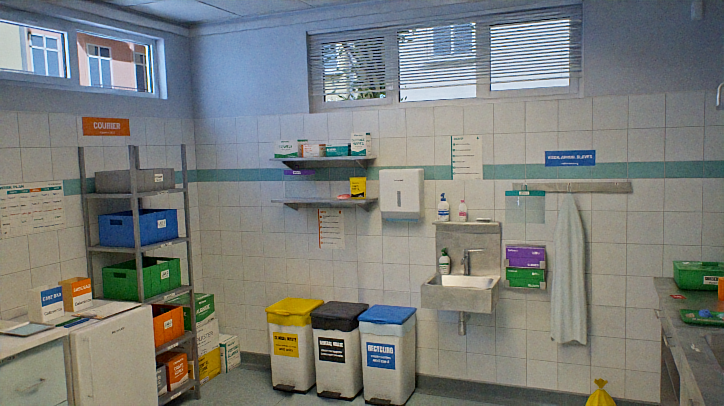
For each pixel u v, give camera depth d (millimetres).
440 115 3912
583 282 3602
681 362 2564
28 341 2664
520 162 3743
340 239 4287
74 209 3624
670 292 3150
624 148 3503
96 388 3062
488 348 3945
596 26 3495
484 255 3877
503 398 3933
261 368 4627
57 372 2844
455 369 4049
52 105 3473
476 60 3860
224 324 4771
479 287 3811
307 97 4278
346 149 4011
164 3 3912
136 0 3811
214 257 4742
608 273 3607
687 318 2684
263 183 4495
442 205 3873
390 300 4185
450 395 4021
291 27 4271
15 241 3258
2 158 3183
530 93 3738
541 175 3702
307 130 4305
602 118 3533
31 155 3346
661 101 3403
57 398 2845
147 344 3408
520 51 3699
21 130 3287
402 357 3795
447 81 3905
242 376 4477
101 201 3821
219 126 4598
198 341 4300
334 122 4215
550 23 3607
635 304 3565
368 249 4212
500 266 3844
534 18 3641
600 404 3486
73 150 3614
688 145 3372
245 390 4215
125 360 3250
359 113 4134
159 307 4086
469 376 4016
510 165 3769
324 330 3974
